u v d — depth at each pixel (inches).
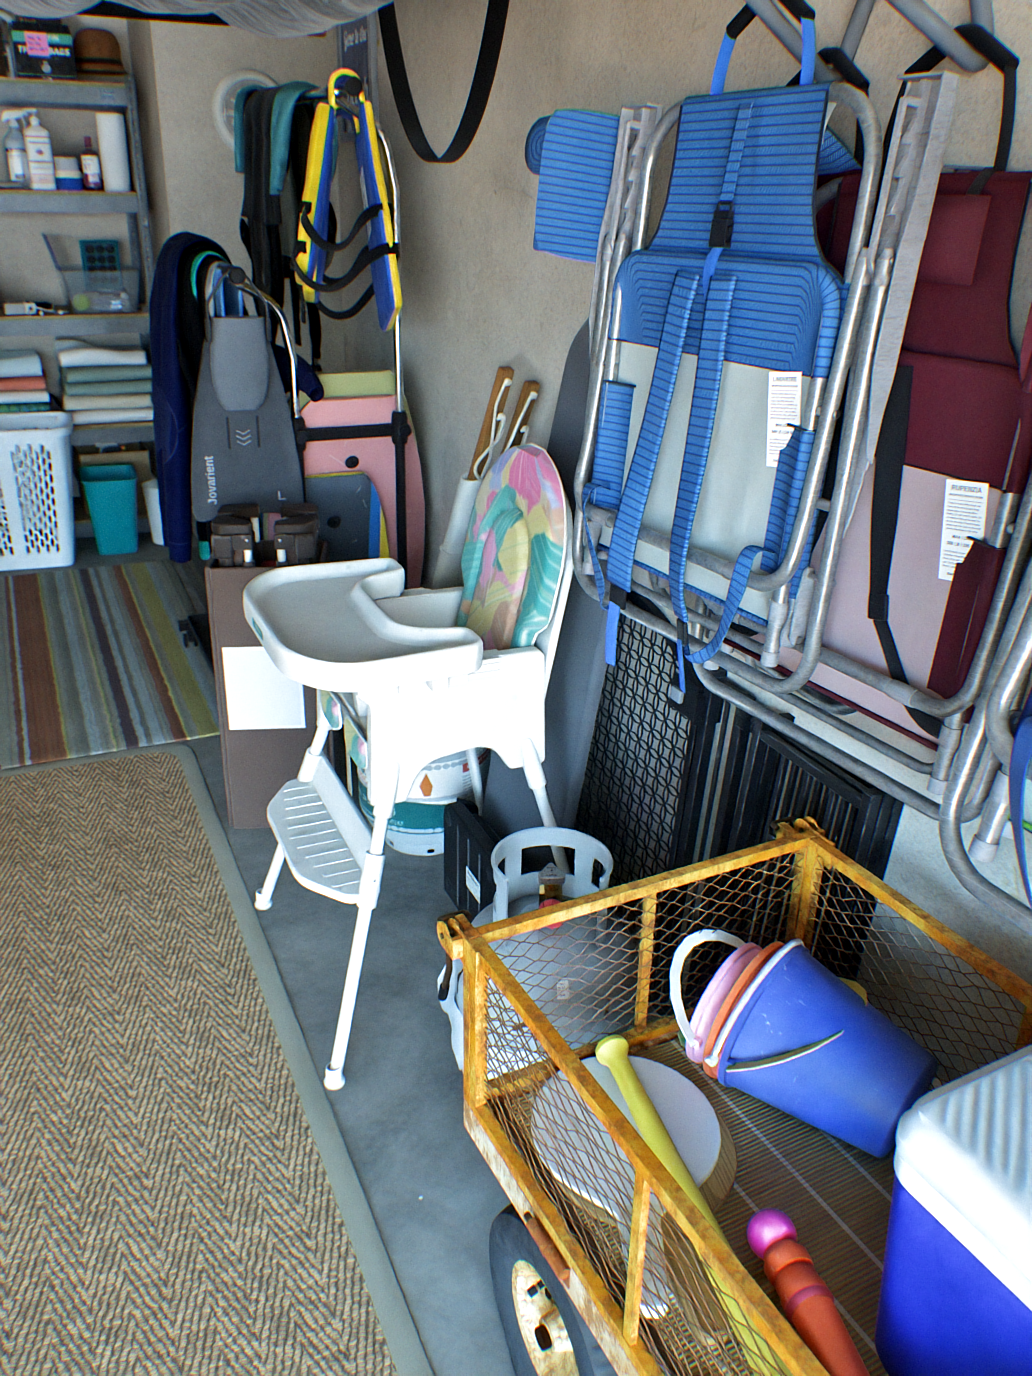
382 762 73.56
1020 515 46.54
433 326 115.58
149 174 182.85
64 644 147.87
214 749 121.90
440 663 69.37
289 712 102.44
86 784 113.81
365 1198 68.09
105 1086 75.98
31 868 99.77
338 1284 62.66
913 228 47.04
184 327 113.48
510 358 99.27
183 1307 61.19
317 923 93.60
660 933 83.01
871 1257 48.57
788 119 52.10
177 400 114.38
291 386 106.93
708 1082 57.94
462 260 106.00
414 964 88.92
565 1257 48.38
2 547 173.83
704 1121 54.46
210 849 103.20
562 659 84.41
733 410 57.31
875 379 49.02
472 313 105.66
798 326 52.46
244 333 99.99
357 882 76.24
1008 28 47.70
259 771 104.69
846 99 49.11
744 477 57.14
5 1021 81.63
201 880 98.59
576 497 68.13
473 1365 58.75
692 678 76.40
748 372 56.10
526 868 86.67
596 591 69.81
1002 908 39.70
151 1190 68.23
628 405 65.01
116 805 110.11
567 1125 54.09
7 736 123.22
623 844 87.68
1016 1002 55.41
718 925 72.95
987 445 48.22
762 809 70.51
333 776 85.23
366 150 96.11
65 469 172.32
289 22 81.97
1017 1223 35.68
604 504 67.80
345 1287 62.49
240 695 101.29
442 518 121.60
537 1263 52.22
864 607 55.40
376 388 112.78
